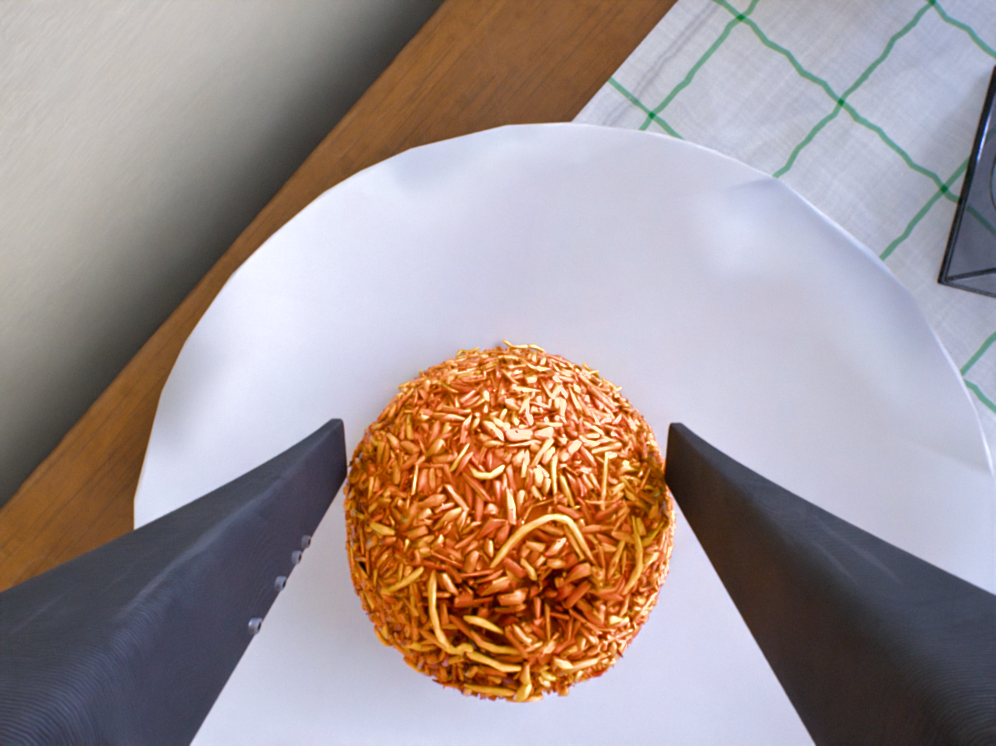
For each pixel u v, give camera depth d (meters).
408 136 0.180
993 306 0.172
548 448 0.117
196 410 0.160
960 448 0.150
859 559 0.073
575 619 0.120
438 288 0.168
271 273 0.158
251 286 0.158
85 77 0.132
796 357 0.162
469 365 0.142
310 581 0.170
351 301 0.166
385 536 0.120
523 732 0.168
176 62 0.149
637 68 0.177
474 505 0.115
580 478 0.118
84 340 0.202
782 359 0.163
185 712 0.070
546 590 0.115
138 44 0.137
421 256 0.166
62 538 0.183
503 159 0.157
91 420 0.183
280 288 0.160
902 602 0.064
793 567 0.077
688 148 0.152
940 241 0.173
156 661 0.064
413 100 0.180
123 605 0.064
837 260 0.153
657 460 0.141
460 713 0.169
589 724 0.167
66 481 0.183
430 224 0.163
